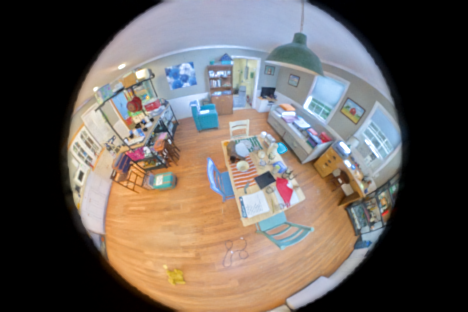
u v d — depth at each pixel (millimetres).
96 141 1154
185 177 1809
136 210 1215
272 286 571
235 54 2160
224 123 3114
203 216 1358
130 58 689
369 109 665
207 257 939
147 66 1562
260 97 3488
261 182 1002
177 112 3144
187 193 1596
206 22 530
